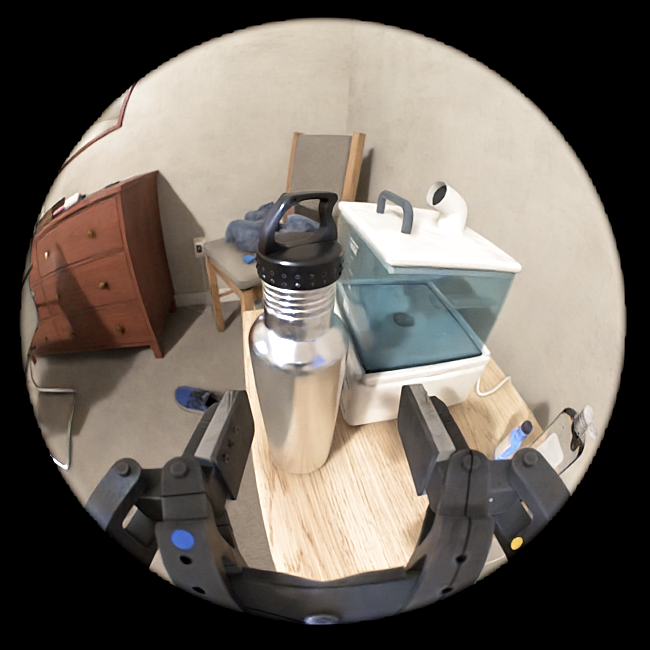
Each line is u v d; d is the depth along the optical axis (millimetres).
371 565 178
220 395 1020
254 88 856
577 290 264
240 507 664
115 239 743
